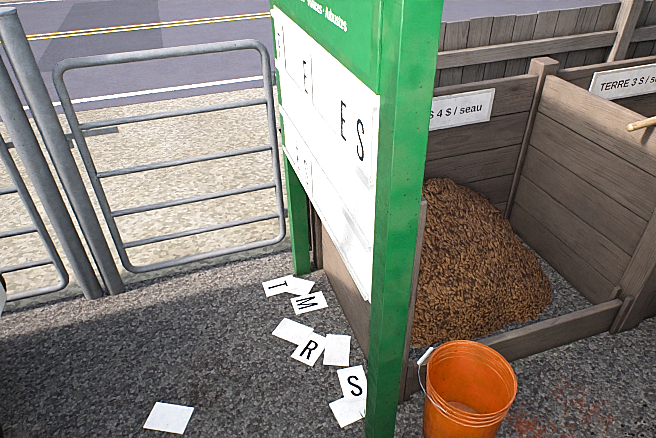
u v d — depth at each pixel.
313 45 1.339
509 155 2.571
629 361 2.061
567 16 2.450
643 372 2.013
